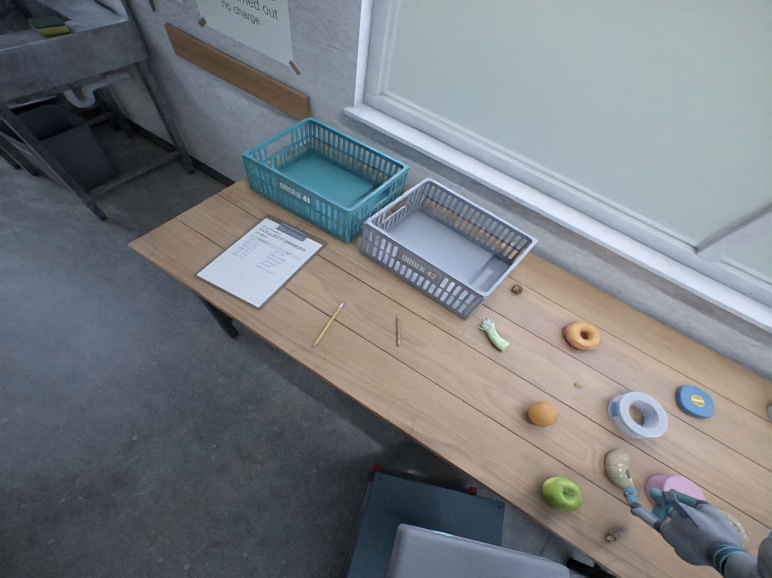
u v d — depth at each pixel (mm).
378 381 964
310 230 1193
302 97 1317
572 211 1132
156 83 1751
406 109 1209
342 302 1064
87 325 1698
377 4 996
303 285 1082
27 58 1350
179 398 1591
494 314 1126
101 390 1563
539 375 1040
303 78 1274
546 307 1168
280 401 1646
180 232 1117
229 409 1597
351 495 1493
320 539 1402
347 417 1652
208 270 1058
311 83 1272
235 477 1468
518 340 1090
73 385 1558
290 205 1188
